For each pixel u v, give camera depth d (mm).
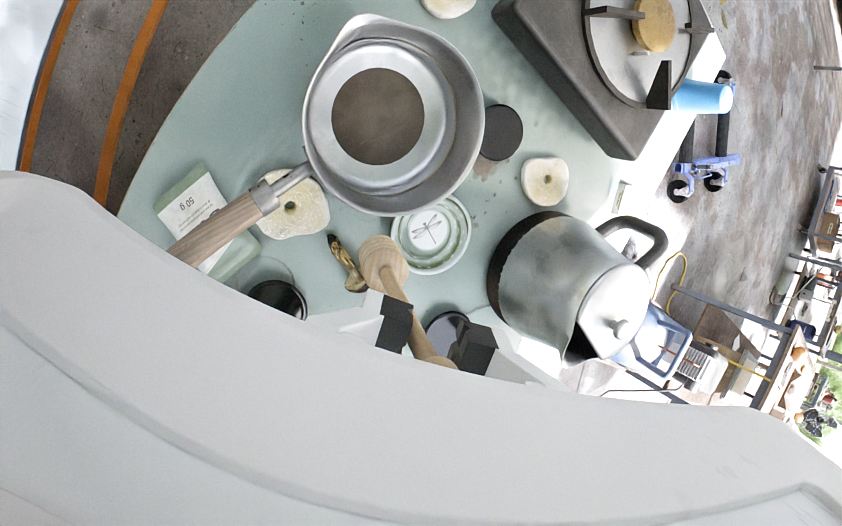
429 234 412
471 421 52
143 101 533
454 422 50
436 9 373
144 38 417
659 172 713
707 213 2442
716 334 2236
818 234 3935
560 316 404
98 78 418
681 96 689
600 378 1938
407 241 393
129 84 408
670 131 718
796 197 3879
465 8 396
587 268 421
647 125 547
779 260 3816
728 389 2570
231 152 262
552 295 413
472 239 462
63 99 339
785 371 1711
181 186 223
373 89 350
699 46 614
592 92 464
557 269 426
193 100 228
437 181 365
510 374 96
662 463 60
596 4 442
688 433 75
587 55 449
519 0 377
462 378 64
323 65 251
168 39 559
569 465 51
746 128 2676
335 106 325
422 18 376
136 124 525
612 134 507
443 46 325
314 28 300
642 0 469
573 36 430
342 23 318
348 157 342
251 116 271
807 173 4067
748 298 3327
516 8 377
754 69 2652
